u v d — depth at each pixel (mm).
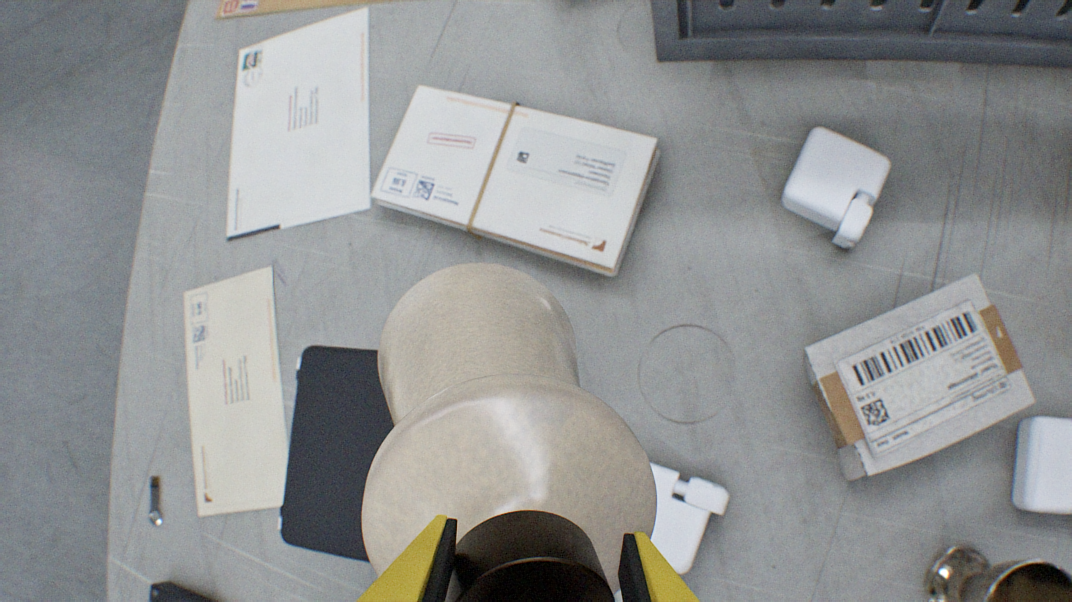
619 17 578
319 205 606
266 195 623
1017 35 453
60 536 1528
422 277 565
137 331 632
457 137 555
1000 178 466
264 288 600
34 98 1966
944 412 394
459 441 131
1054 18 423
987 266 455
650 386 500
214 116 670
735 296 500
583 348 519
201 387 595
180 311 622
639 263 523
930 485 433
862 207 459
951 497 427
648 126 547
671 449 486
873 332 418
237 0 704
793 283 491
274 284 601
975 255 460
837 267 485
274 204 619
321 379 442
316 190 610
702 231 517
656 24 504
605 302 523
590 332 520
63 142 1858
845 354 419
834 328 476
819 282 486
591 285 529
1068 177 451
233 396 584
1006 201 461
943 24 463
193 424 588
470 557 116
